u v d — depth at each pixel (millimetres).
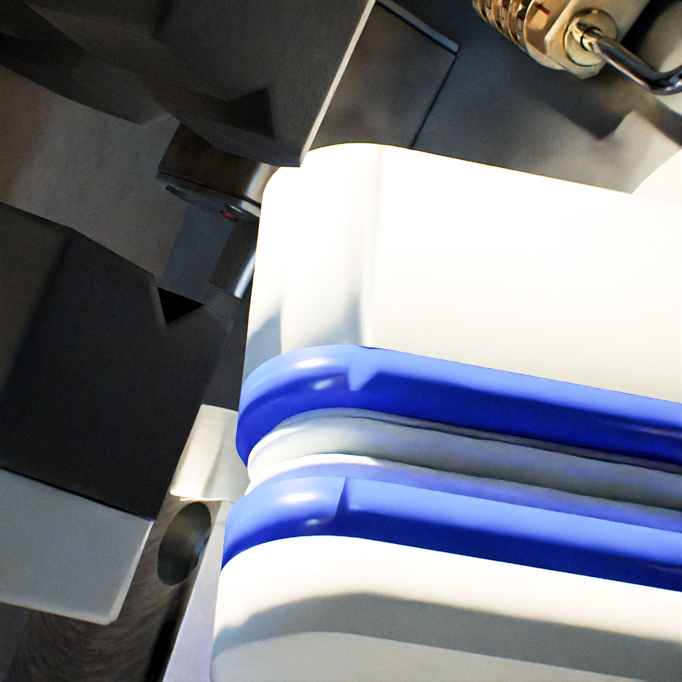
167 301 81
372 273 179
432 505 167
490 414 173
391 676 165
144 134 459
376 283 178
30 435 73
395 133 377
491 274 182
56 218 445
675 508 177
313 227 183
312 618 159
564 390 177
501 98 362
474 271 182
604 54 322
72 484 76
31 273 71
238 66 77
